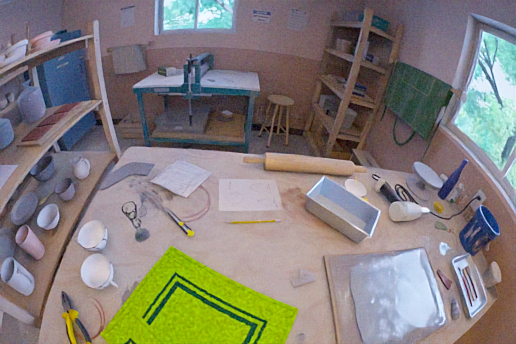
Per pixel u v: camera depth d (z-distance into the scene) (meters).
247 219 0.616
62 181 0.610
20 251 0.377
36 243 0.388
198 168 0.762
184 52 2.065
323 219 0.633
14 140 0.413
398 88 1.240
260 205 0.663
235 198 0.674
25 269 0.314
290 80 2.342
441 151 0.941
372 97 1.760
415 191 0.802
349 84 1.530
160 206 0.609
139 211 0.581
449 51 0.703
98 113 2.503
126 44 1.883
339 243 0.576
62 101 1.632
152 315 0.357
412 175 0.933
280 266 0.508
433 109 0.915
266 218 0.626
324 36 1.926
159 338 0.317
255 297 0.433
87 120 2.241
